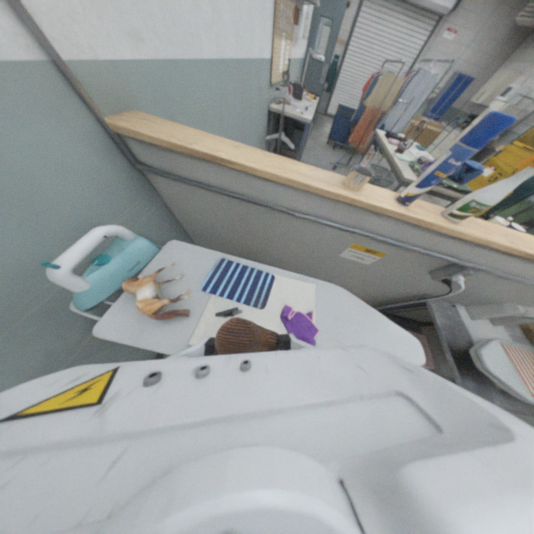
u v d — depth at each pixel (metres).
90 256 0.445
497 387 0.568
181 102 0.597
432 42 4.039
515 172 2.783
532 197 2.928
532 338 0.790
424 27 3.865
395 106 2.465
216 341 0.098
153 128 0.407
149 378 0.053
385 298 1.077
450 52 4.107
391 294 0.989
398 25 3.922
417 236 0.504
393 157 1.534
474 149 0.304
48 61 0.292
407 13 3.758
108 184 0.440
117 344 0.618
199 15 0.570
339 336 0.432
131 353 0.705
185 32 0.536
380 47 4.250
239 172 0.439
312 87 3.219
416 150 1.885
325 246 0.673
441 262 0.594
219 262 0.480
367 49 4.324
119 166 0.454
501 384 0.510
